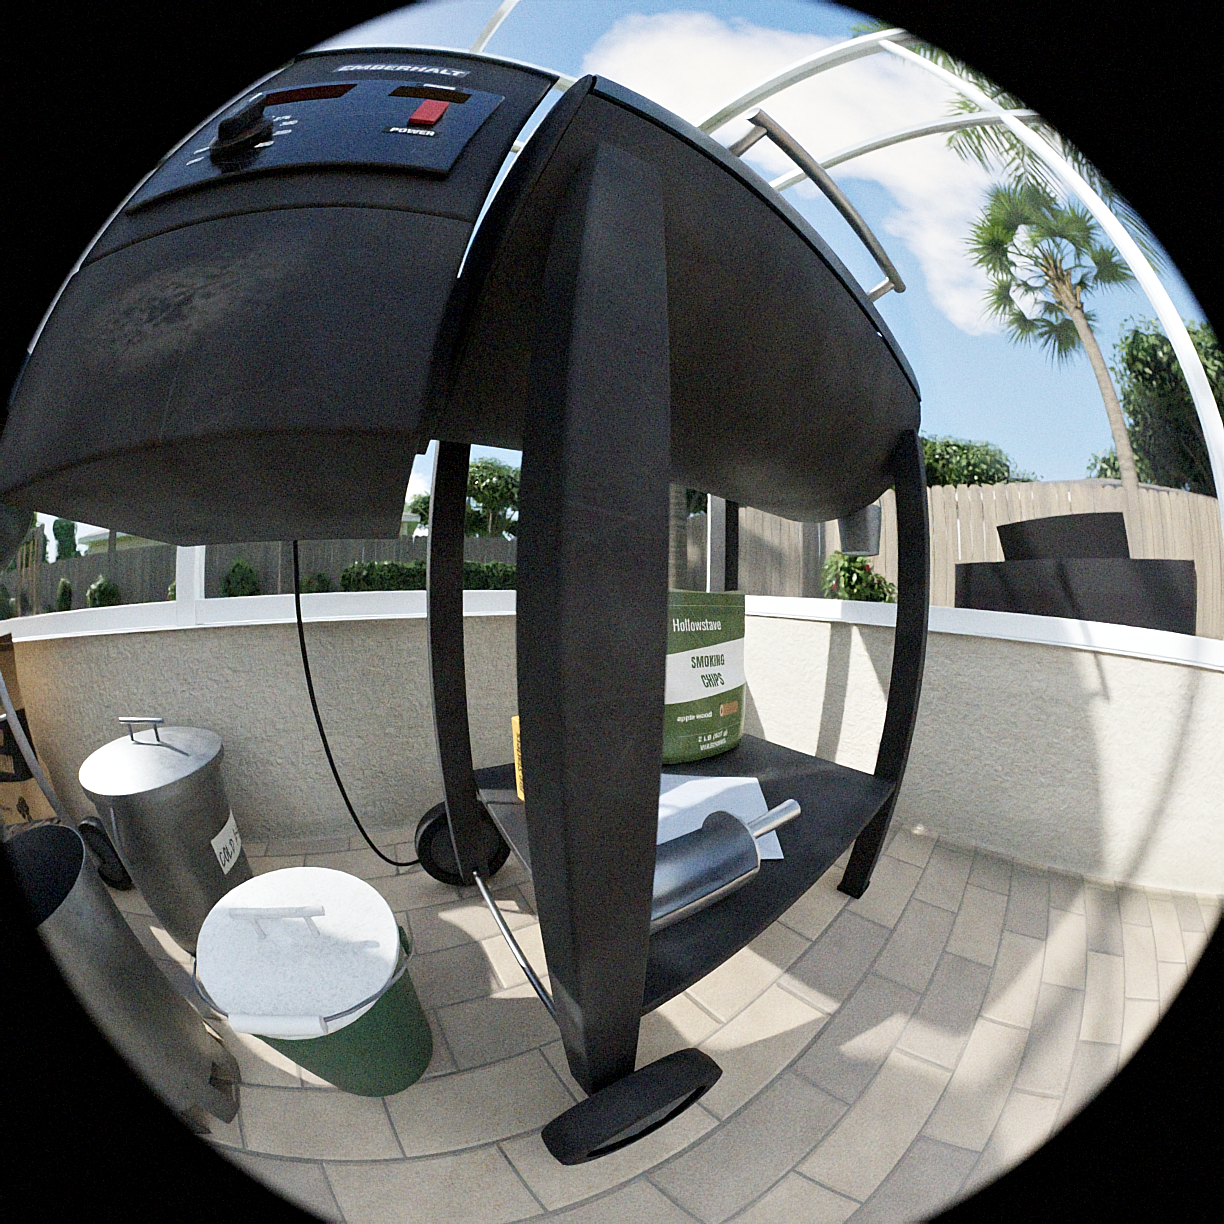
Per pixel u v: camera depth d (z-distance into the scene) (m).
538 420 0.123
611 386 0.111
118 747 0.161
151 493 0.081
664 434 0.126
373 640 0.607
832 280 0.224
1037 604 0.971
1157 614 0.345
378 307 0.098
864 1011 0.247
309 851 0.493
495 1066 0.209
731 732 0.596
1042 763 0.400
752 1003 0.308
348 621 0.575
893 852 0.564
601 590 0.118
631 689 0.128
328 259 0.075
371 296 0.094
